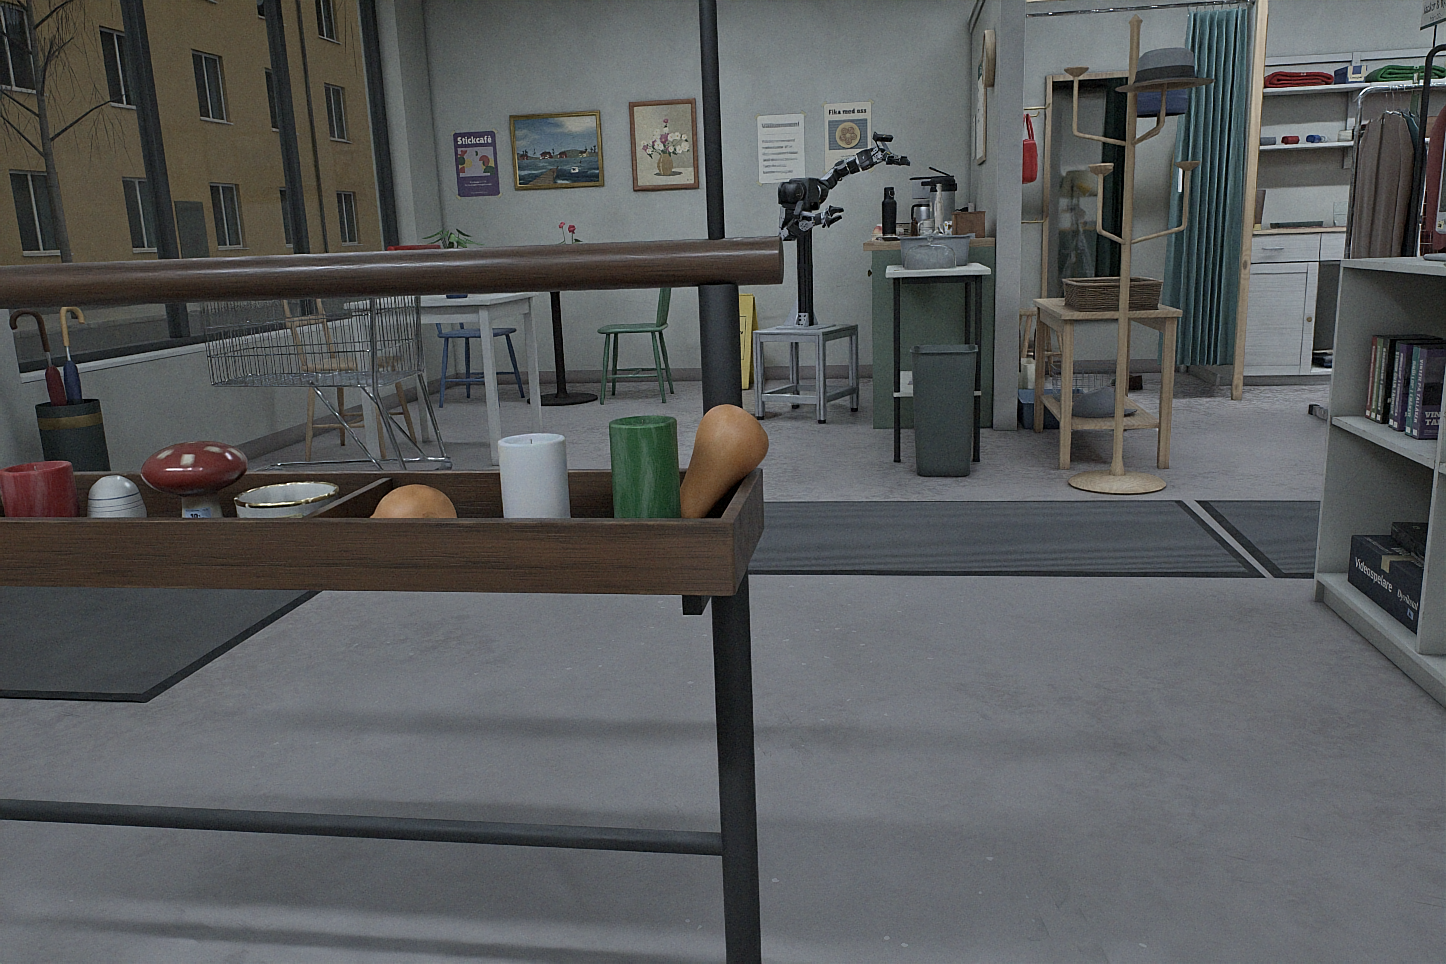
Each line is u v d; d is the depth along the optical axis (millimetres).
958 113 6966
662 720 2293
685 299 7493
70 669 2691
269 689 2536
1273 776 1968
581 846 1180
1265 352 6359
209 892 1738
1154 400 6057
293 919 1660
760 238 1011
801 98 7089
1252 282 6286
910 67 6948
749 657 1108
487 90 7381
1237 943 1521
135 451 4546
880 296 5385
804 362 7465
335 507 978
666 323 6871
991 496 4067
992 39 5227
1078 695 2335
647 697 2410
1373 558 2595
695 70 7150
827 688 2420
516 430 5895
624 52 7192
